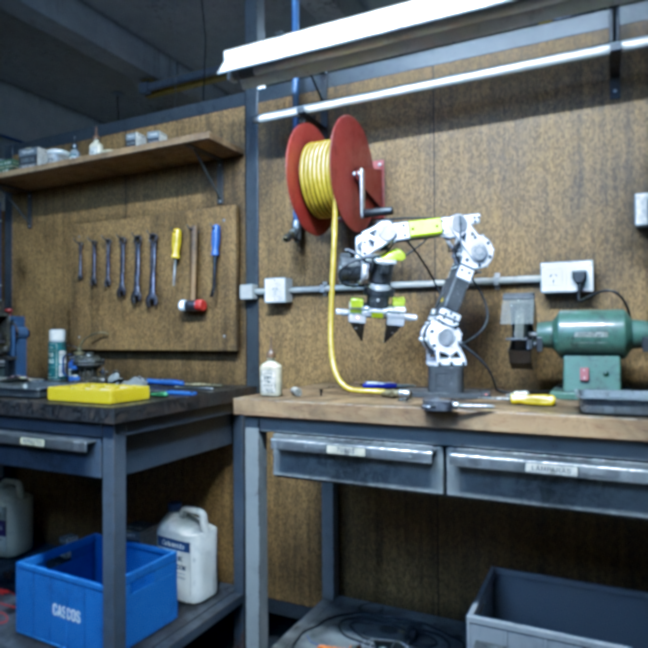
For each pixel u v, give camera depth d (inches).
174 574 68.62
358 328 58.07
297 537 74.80
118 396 58.82
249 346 78.38
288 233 71.23
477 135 65.26
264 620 55.87
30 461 61.48
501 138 64.10
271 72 68.24
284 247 76.16
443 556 66.40
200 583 72.58
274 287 74.56
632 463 41.53
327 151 61.23
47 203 96.30
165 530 74.40
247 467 55.87
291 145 61.29
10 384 71.49
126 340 86.21
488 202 64.64
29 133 200.16
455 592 65.75
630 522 58.12
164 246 83.20
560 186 61.36
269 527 76.66
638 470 40.21
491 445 45.88
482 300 64.80
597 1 53.23
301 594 74.44
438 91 67.30
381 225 54.66
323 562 70.50
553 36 61.92
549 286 59.96
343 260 54.69
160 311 83.39
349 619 64.95
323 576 70.47
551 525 61.36
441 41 59.81
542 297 62.03
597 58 59.94
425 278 67.72
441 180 67.02
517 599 58.82
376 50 62.61
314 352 74.02
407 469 48.90
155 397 64.15
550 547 61.38
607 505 42.20
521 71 57.98
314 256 74.18
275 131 76.97
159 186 85.69
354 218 63.45
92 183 91.77
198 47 170.13
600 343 51.92
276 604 76.15
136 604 63.35
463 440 46.85
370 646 53.51
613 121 59.22
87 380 76.86
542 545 61.73
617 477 40.75
